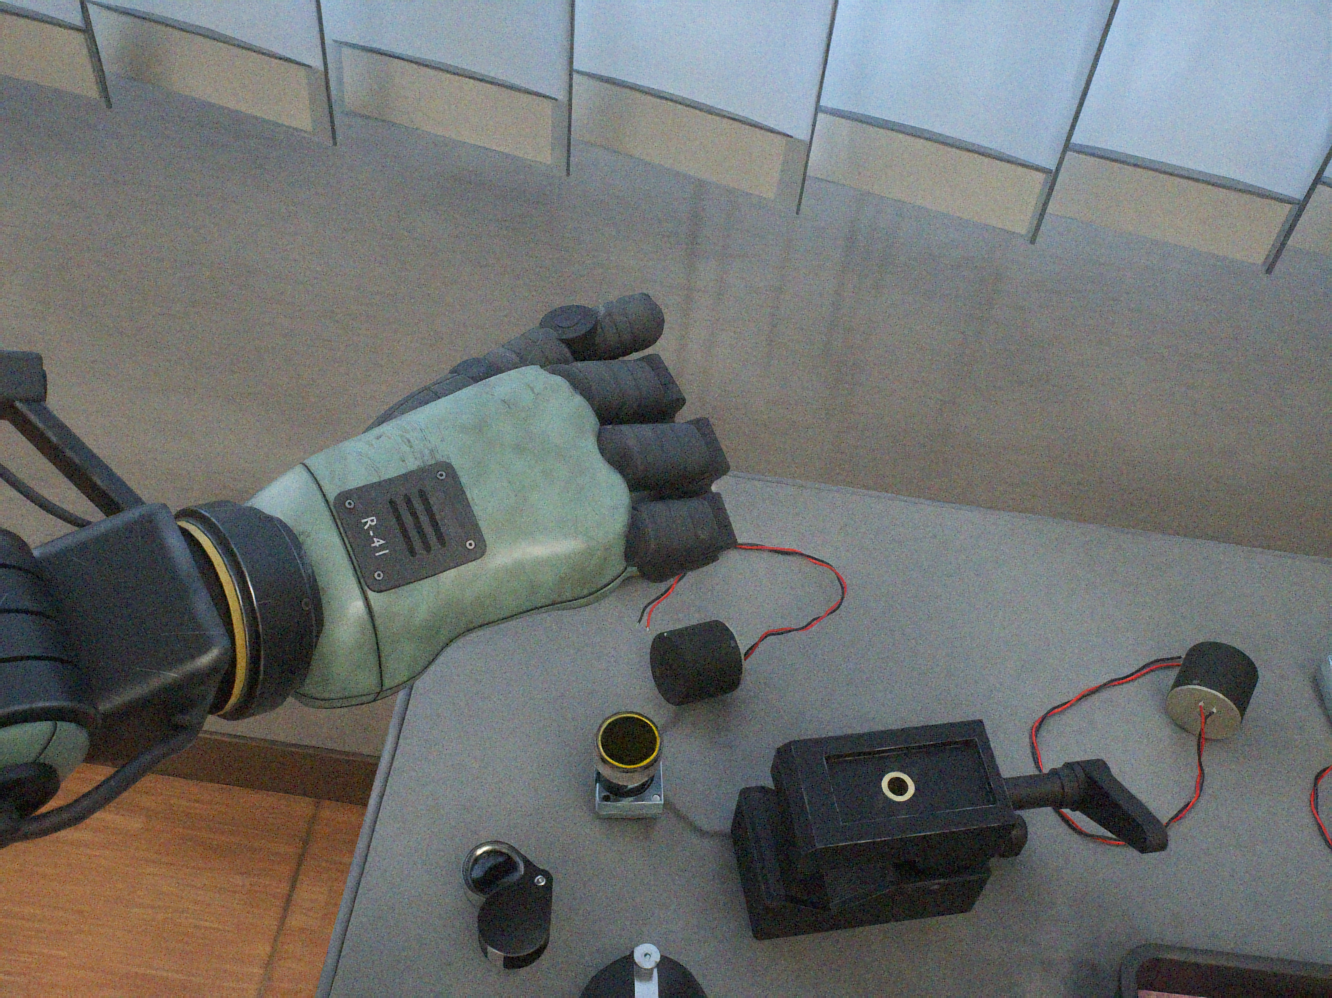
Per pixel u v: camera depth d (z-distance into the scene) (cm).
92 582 41.5
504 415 48.4
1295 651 69.5
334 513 45.7
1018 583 70.7
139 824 140.5
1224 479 94.6
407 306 92.0
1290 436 91.0
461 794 61.8
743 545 70.9
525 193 84.0
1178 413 90.7
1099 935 60.0
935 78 67.1
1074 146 69.2
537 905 57.5
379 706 129.9
